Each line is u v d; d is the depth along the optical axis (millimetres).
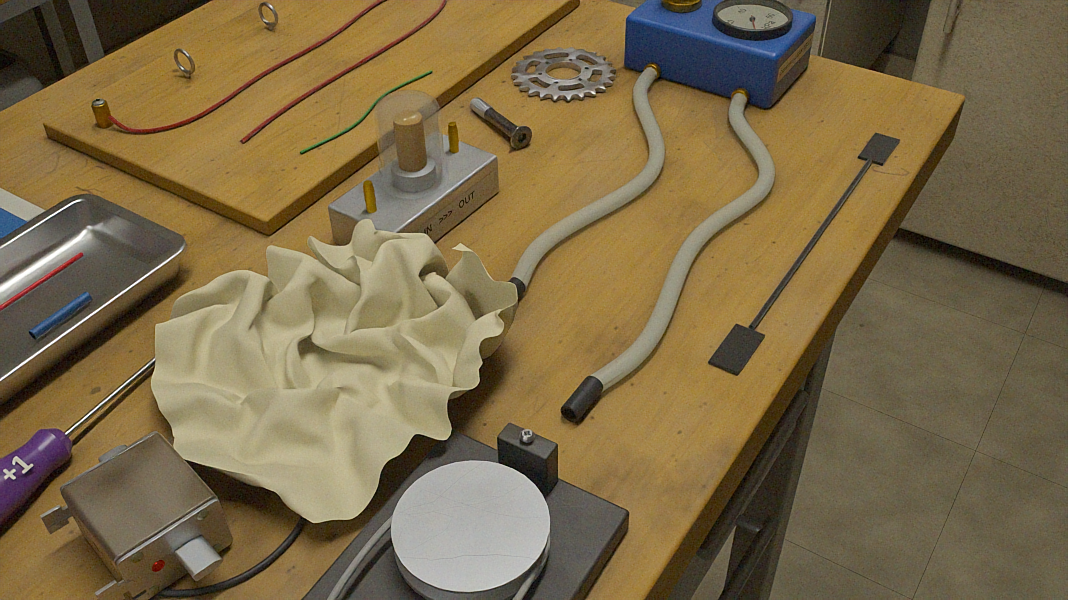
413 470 434
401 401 464
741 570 663
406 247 503
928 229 1856
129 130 636
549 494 423
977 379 1659
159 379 483
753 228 572
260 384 480
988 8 1573
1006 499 1479
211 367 488
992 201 1754
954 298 1807
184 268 557
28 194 612
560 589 389
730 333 506
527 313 524
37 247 557
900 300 1806
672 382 485
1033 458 1534
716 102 674
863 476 1517
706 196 596
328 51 713
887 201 589
